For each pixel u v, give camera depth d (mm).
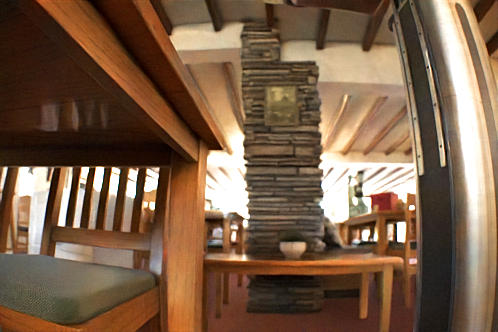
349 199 4593
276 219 2284
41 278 379
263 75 2538
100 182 8617
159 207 758
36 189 5859
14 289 330
